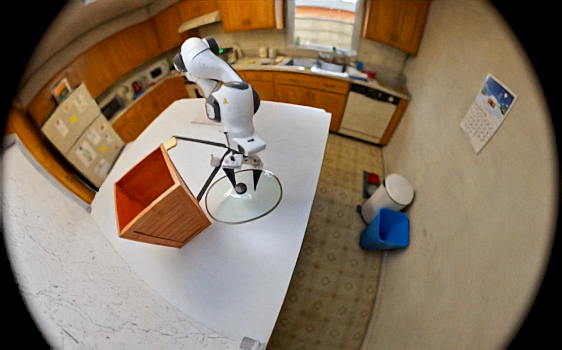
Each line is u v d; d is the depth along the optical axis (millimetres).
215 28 1658
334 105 1765
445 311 355
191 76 746
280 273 506
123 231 282
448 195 653
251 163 497
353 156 1980
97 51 734
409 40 908
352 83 1439
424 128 1013
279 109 1028
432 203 806
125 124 1642
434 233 707
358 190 1704
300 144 831
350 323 990
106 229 578
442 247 593
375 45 1328
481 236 328
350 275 1234
